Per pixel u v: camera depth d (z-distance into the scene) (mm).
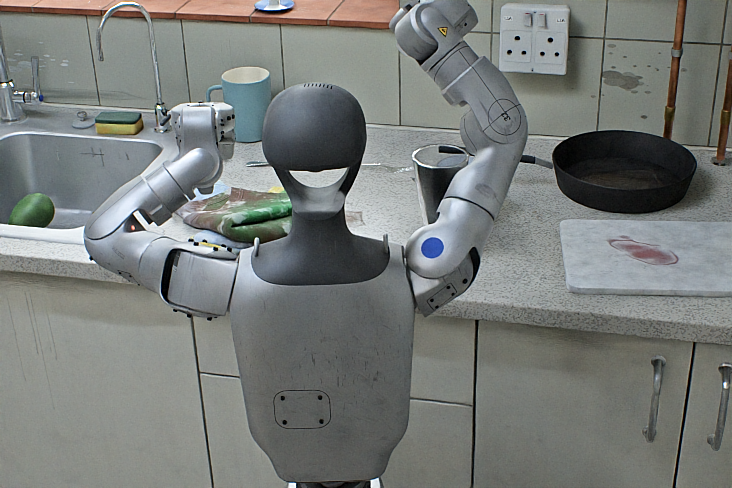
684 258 1627
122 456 1905
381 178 1920
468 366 1641
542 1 1926
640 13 1896
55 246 1737
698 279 1573
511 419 1670
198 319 1719
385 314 1199
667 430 1614
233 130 1550
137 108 2225
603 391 1607
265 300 1191
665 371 1566
